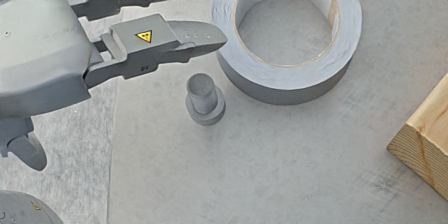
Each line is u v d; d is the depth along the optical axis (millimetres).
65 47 398
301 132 550
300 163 544
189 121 556
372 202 534
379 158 542
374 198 534
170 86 563
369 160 542
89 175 1463
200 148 550
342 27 519
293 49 566
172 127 555
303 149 546
